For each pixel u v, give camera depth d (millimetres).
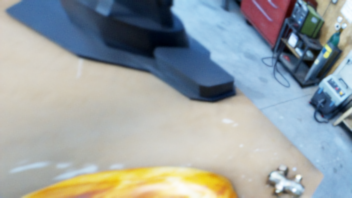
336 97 1530
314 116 1631
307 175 376
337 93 1528
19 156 142
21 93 160
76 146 166
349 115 2022
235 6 1801
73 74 193
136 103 221
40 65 179
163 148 215
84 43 211
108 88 209
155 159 204
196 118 267
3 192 129
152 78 253
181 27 272
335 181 1367
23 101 158
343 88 1584
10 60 166
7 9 179
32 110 159
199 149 245
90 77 202
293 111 1489
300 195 306
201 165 236
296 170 360
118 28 214
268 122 380
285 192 310
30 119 156
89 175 150
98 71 211
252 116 355
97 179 149
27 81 166
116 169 177
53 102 171
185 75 253
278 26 1548
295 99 1630
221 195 201
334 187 1315
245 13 1630
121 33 219
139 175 166
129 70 236
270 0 1440
